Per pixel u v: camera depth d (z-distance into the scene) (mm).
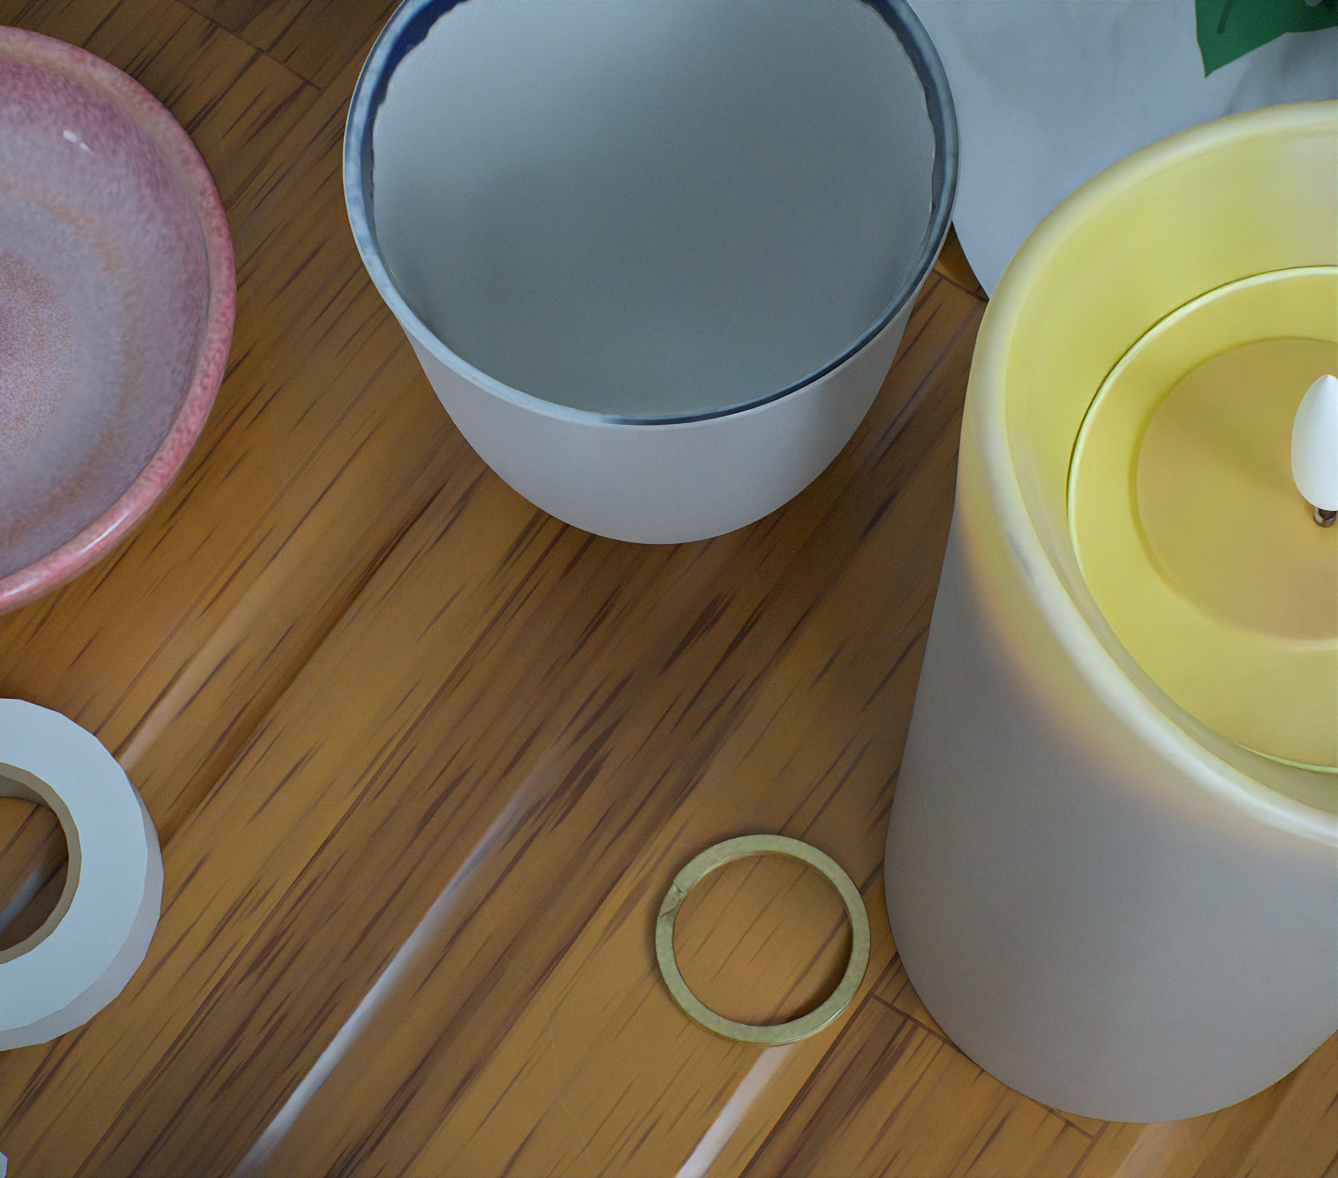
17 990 413
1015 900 335
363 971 427
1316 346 293
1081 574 275
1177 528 287
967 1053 418
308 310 464
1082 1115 415
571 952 427
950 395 457
